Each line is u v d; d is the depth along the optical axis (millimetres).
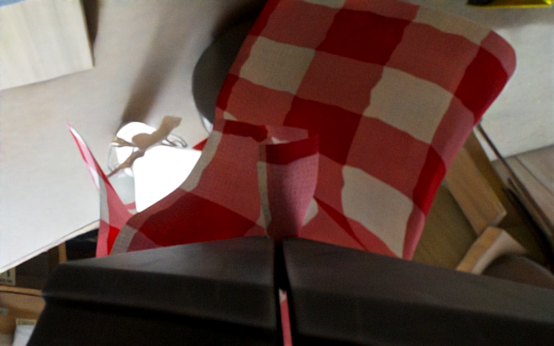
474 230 920
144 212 144
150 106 295
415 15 190
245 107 189
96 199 428
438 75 180
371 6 197
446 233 975
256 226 125
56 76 243
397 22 191
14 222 468
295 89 190
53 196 415
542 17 1464
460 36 185
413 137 172
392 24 191
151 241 136
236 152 138
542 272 898
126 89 277
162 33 237
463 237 955
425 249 991
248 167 132
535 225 1048
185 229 132
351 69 186
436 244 981
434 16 189
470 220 928
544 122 2008
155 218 140
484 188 928
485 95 184
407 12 192
